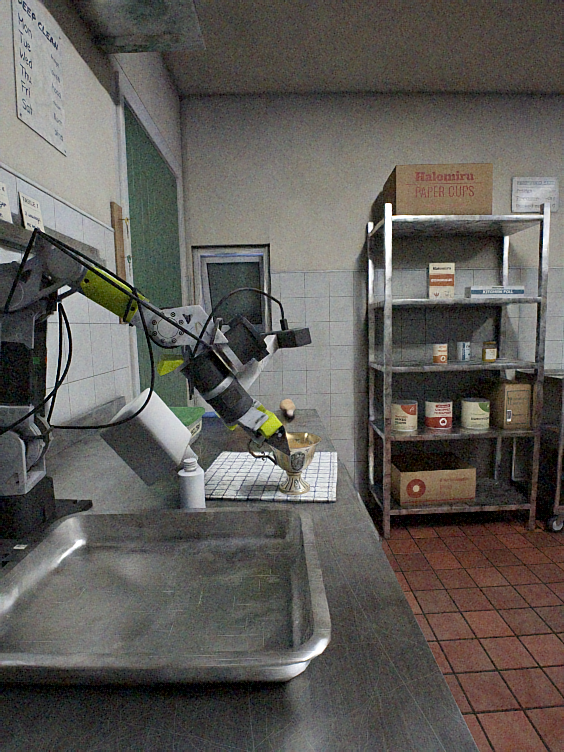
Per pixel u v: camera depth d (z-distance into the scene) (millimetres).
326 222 2499
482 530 2327
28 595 420
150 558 497
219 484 725
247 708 294
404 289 2548
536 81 2286
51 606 409
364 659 337
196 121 2416
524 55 2053
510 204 2500
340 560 486
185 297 2405
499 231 2348
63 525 511
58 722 283
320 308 2555
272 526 536
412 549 2158
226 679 305
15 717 286
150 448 648
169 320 501
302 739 270
